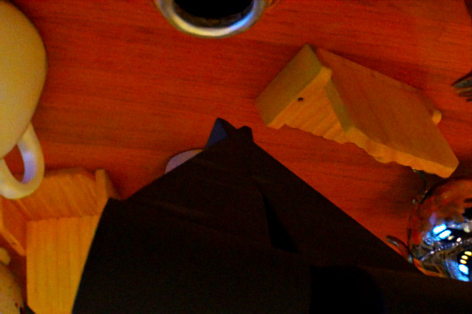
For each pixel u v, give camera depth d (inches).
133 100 15.84
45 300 18.60
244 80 16.02
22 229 18.95
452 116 19.00
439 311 2.30
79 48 13.87
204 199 2.98
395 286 2.29
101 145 17.18
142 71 15.00
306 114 17.21
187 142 17.82
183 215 2.70
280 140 18.55
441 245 19.21
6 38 11.46
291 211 3.31
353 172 20.78
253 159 3.92
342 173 20.72
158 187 2.87
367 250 3.20
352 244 3.20
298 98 15.11
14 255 21.80
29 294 18.59
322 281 2.61
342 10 14.53
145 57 14.61
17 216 18.65
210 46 14.75
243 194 3.27
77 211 19.43
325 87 14.62
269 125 15.70
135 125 16.72
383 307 2.18
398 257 3.27
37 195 18.17
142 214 1.98
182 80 15.57
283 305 1.98
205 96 16.26
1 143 11.84
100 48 14.03
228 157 3.76
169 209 2.69
